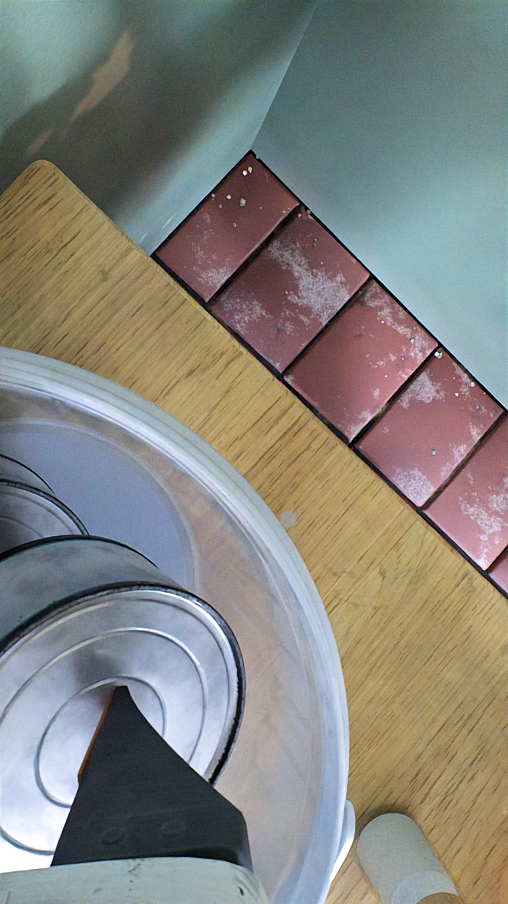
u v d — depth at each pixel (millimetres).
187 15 446
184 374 373
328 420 1174
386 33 686
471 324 1053
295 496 384
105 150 519
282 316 1148
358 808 398
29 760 213
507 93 634
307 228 1148
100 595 211
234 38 573
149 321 369
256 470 381
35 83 347
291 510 385
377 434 1181
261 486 381
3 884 131
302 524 386
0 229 356
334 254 1156
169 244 1116
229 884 129
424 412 1191
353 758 396
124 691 218
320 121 905
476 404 1205
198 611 237
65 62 356
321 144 950
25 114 364
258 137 1074
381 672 396
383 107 784
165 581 233
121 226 771
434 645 400
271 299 1144
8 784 210
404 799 402
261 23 605
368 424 1184
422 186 853
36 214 358
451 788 406
